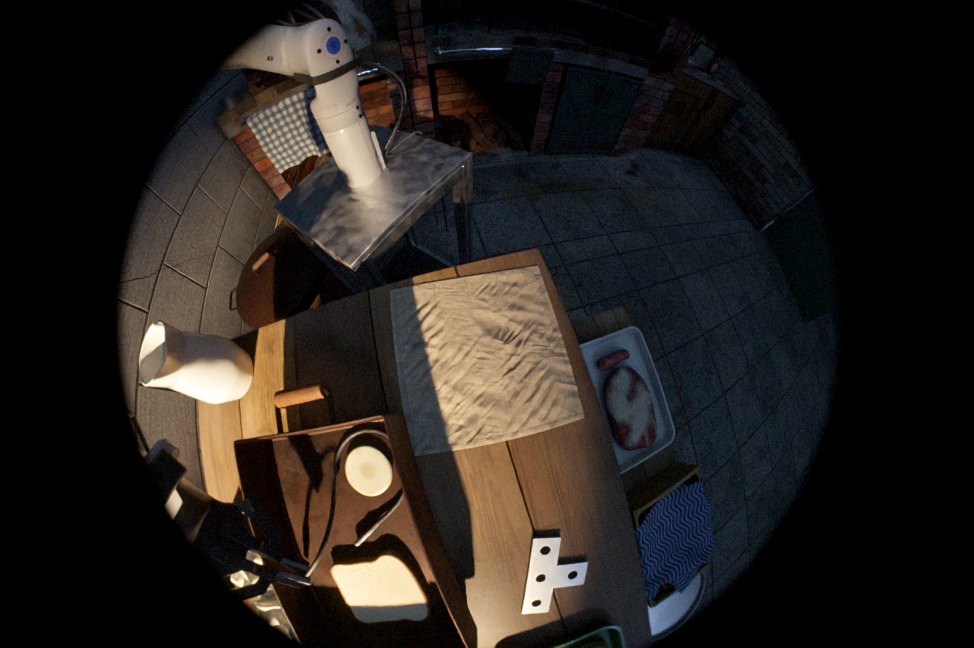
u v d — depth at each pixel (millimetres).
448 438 295
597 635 179
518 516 263
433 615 176
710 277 1285
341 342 334
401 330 341
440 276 373
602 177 1534
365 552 203
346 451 246
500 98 1570
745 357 1097
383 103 1360
